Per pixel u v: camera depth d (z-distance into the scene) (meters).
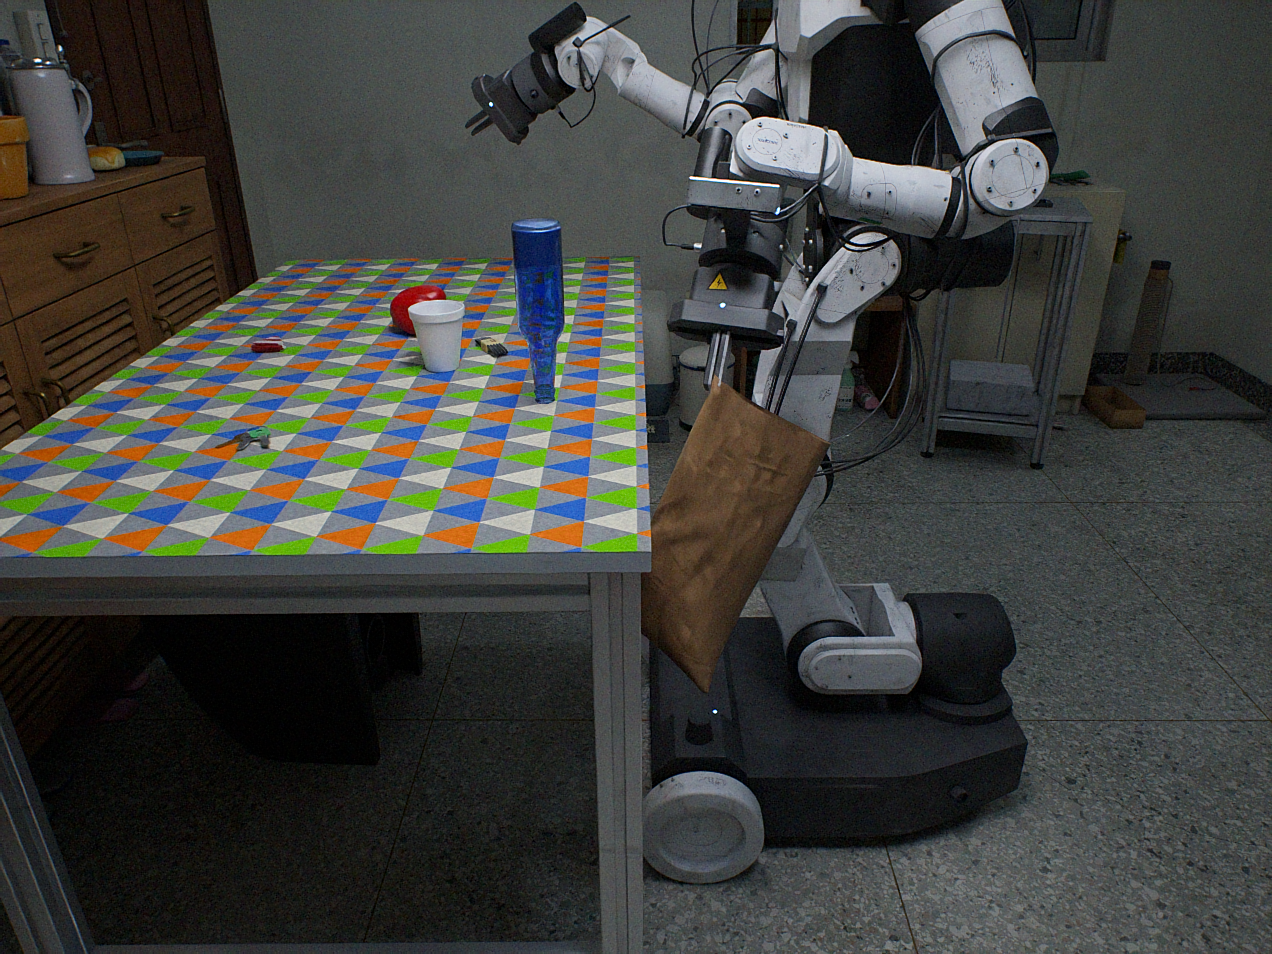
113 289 1.816
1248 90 3.240
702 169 1.014
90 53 2.362
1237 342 3.485
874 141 1.196
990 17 0.962
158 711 1.909
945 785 1.527
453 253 3.520
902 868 1.532
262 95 3.291
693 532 1.001
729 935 1.421
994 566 2.393
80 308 1.710
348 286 1.778
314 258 3.535
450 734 1.837
